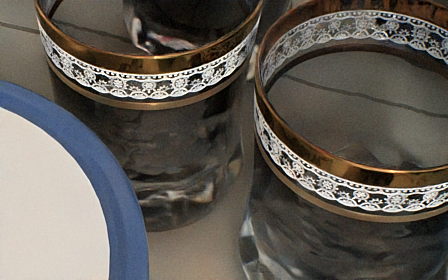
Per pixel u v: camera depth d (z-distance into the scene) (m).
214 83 0.307
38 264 0.223
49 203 0.235
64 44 0.301
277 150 0.280
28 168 0.242
